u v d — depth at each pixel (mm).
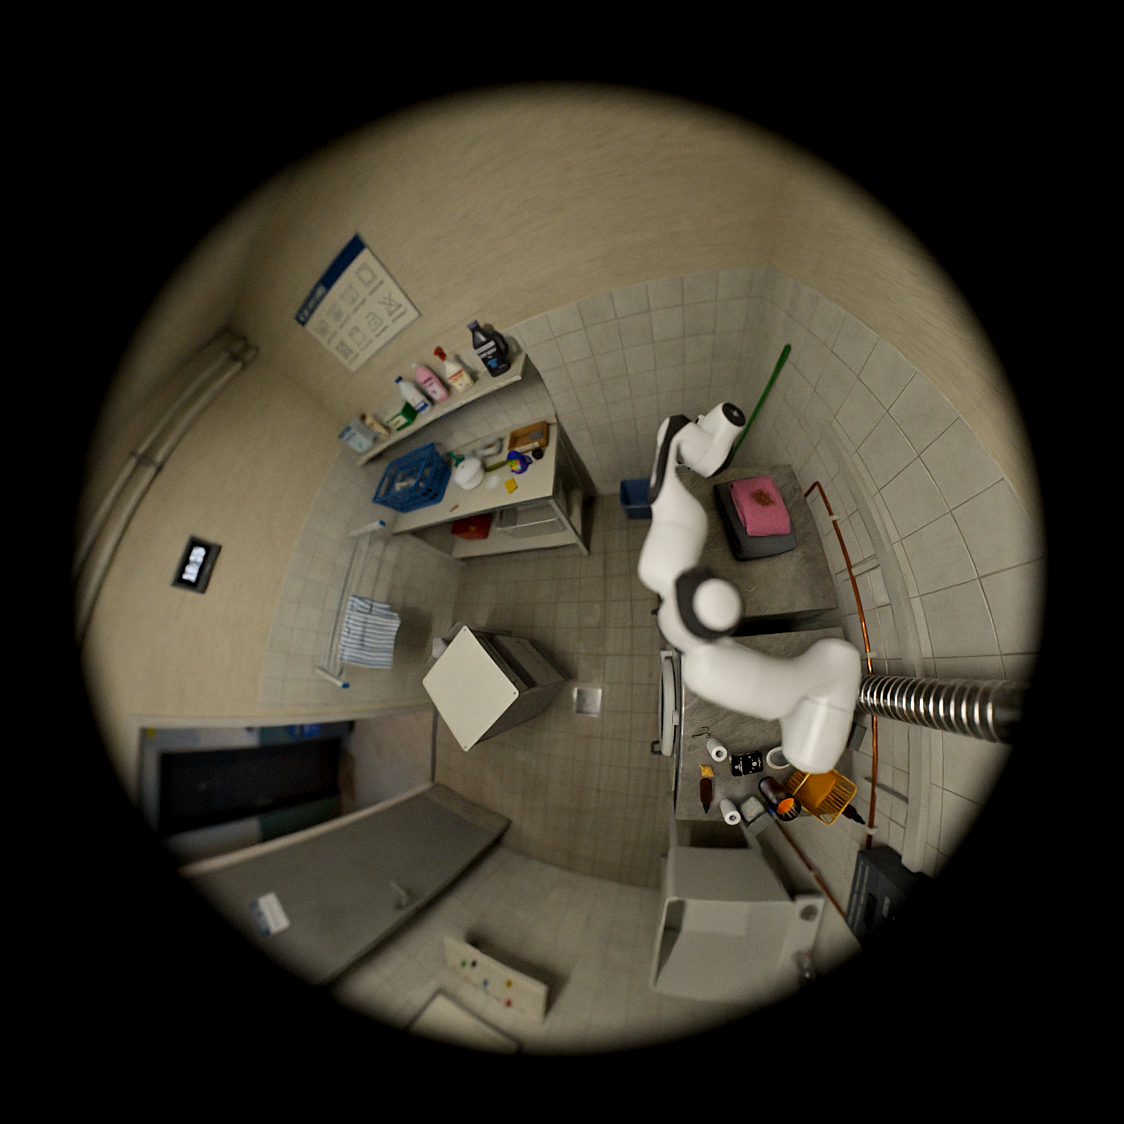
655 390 1146
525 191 377
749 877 473
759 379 853
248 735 1431
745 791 486
